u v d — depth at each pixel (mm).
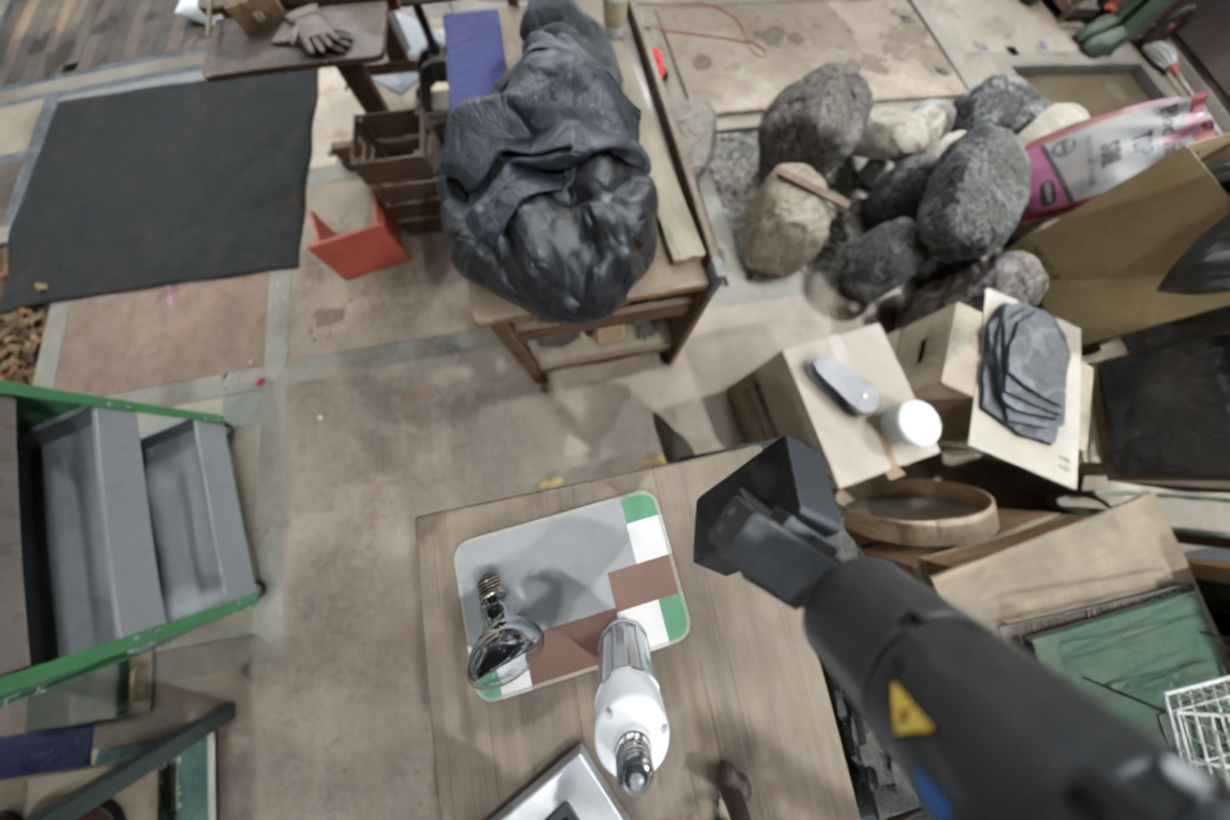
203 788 923
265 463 1191
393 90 1620
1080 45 1993
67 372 1237
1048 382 883
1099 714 72
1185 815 54
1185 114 1014
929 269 1372
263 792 959
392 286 1377
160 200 1430
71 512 838
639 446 1262
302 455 1204
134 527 811
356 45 894
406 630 1087
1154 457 870
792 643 371
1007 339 920
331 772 982
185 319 1308
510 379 1303
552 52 568
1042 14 2052
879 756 430
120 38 1678
